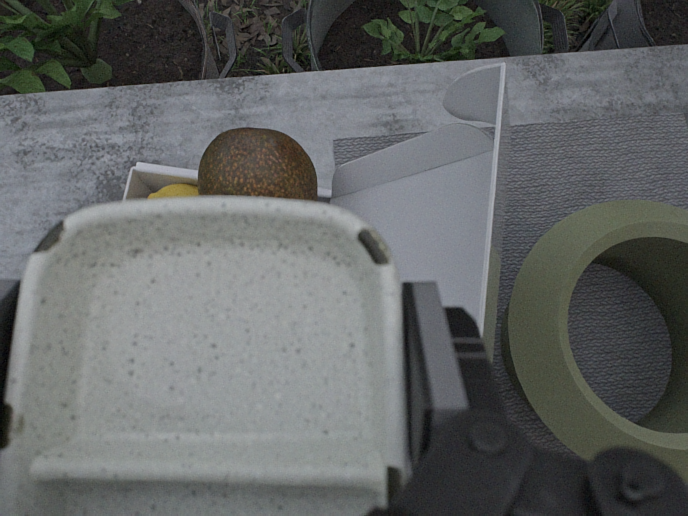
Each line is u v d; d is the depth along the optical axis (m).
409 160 0.321
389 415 0.101
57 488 0.113
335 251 0.121
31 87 0.627
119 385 0.120
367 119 0.477
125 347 0.121
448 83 0.486
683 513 0.067
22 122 0.474
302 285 0.122
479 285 0.267
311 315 0.121
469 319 0.108
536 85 0.486
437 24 0.887
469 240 0.279
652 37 0.915
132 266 0.124
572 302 0.438
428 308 0.104
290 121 0.476
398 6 0.998
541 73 0.489
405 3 0.887
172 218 0.110
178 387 0.120
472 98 0.259
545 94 0.484
